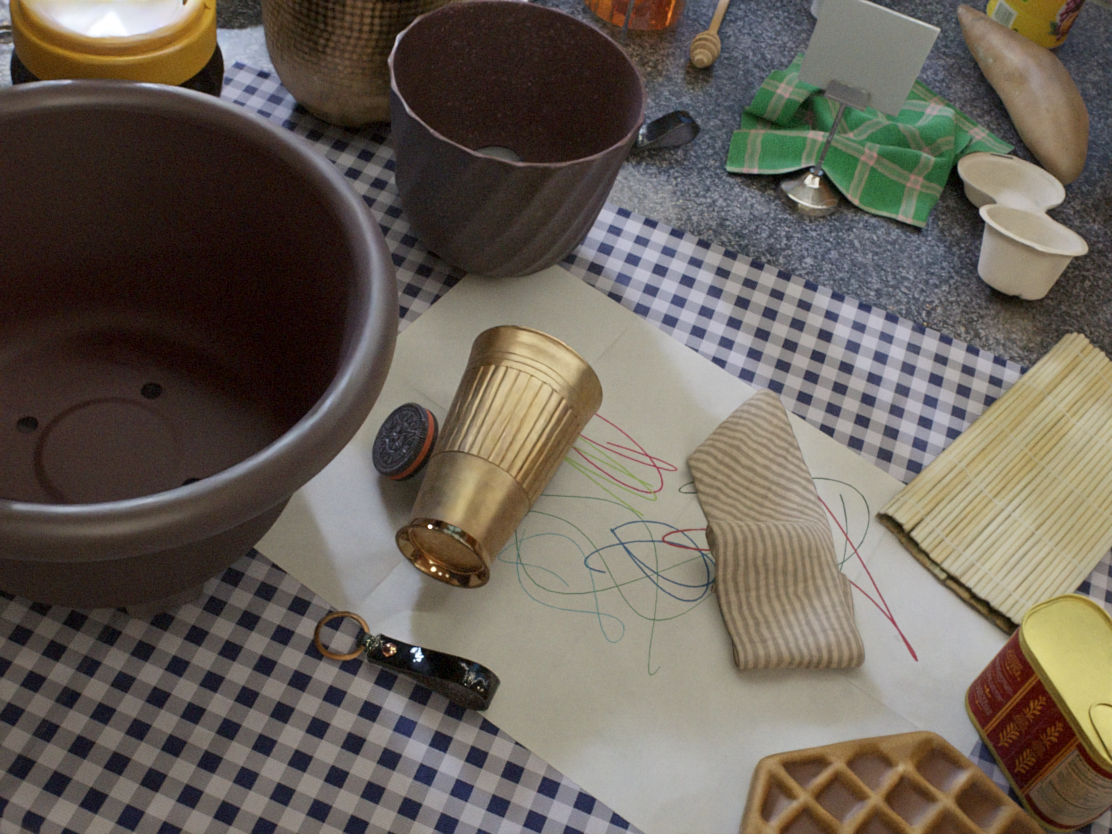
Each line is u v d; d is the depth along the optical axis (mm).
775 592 796
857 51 916
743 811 717
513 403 771
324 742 709
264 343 813
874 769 739
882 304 979
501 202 830
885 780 732
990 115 1141
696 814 720
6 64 974
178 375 817
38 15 753
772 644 772
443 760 714
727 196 1020
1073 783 712
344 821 685
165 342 831
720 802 726
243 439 798
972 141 1112
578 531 815
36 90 733
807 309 961
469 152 799
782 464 861
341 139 983
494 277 907
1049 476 896
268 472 612
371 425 836
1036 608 738
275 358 810
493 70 929
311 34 898
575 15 1122
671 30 1133
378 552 783
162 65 766
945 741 751
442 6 880
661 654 775
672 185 1016
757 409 872
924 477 876
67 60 749
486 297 915
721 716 757
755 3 1178
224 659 727
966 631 820
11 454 764
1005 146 1114
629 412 877
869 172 1043
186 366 823
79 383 801
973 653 811
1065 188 1099
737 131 1049
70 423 781
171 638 729
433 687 735
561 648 766
